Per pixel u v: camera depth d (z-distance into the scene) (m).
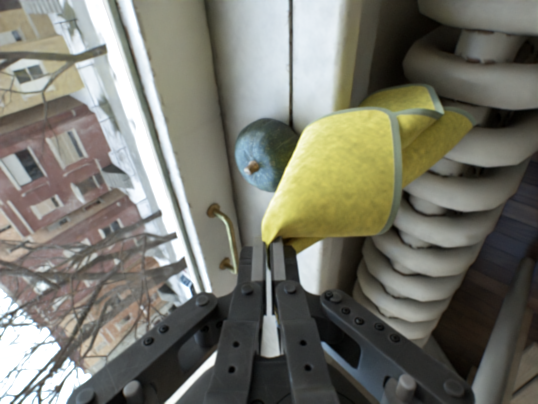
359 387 1.076
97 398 0.097
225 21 0.289
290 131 0.283
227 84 0.332
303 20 0.238
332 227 0.172
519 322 0.738
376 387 0.117
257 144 0.278
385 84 0.447
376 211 0.177
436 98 0.249
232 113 0.352
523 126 0.317
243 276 0.151
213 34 0.307
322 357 0.102
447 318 1.194
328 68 0.245
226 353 0.104
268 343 0.676
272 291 0.146
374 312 0.579
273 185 0.293
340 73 0.244
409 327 0.554
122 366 0.106
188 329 0.119
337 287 0.703
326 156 0.192
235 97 0.334
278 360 0.109
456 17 0.272
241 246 0.516
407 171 0.216
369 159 0.188
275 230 0.167
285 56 0.265
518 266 0.870
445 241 0.396
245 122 0.345
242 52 0.295
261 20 0.262
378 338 0.114
